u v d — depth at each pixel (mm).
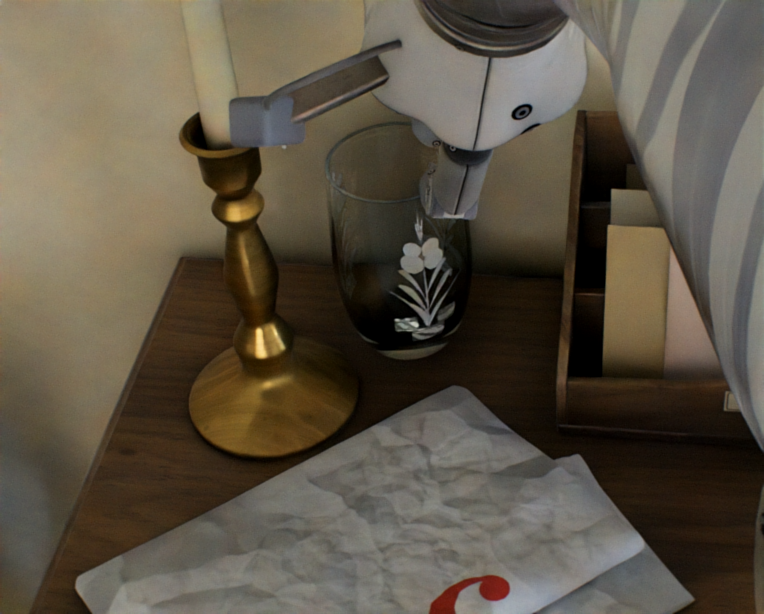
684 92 195
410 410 889
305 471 867
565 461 844
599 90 900
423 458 851
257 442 875
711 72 189
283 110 542
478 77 534
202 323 972
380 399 907
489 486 825
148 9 921
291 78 937
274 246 1034
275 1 900
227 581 791
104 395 1173
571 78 555
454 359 927
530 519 799
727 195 182
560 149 935
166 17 922
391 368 926
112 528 850
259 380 883
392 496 829
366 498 831
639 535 785
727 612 769
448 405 887
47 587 823
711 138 187
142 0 917
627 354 854
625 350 853
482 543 791
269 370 877
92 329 1124
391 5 543
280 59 928
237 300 846
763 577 164
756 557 166
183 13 729
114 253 1067
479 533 797
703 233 189
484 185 965
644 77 208
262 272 833
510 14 477
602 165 888
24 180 1036
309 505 841
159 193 1021
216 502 858
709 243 187
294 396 883
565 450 864
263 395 882
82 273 1087
